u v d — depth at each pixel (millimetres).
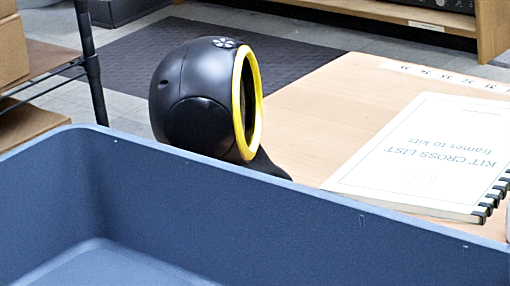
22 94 3621
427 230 679
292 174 985
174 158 815
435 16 3507
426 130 1010
